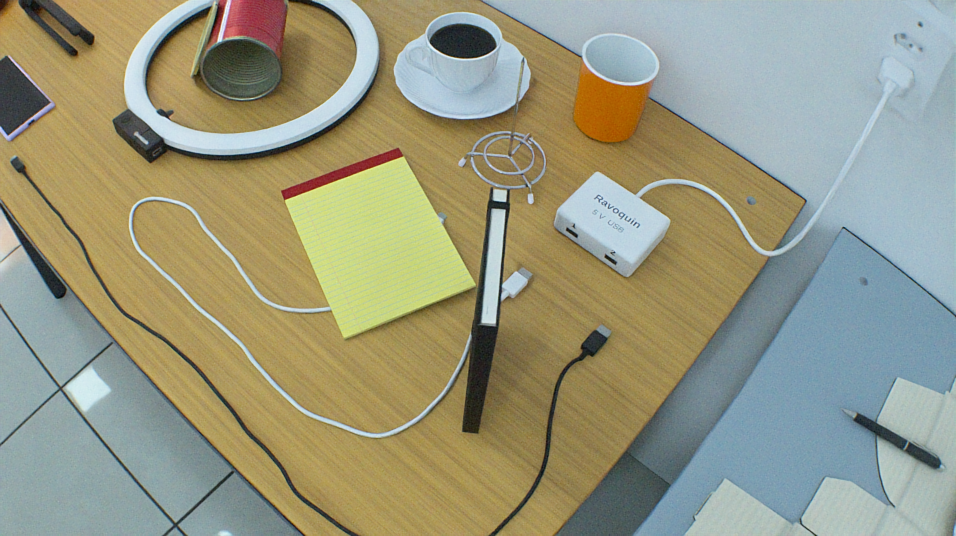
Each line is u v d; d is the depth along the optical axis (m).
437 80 0.867
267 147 0.790
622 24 0.839
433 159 0.809
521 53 0.907
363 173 0.782
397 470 0.626
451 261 0.726
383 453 0.634
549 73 0.890
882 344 0.707
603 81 0.759
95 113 0.834
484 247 0.531
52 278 1.551
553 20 0.908
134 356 0.670
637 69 0.815
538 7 0.910
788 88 0.737
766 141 0.802
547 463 0.634
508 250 0.750
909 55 0.570
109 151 0.802
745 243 0.768
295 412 0.650
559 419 0.657
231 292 0.711
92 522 1.344
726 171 0.820
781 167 0.809
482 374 0.550
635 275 0.740
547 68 0.894
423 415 0.651
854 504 0.611
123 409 1.480
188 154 0.793
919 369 0.692
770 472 0.633
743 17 0.721
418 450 0.637
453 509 0.610
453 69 0.806
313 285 0.719
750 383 0.680
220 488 1.405
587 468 0.633
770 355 0.697
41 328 1.568
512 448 0.641
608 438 0.648
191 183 0.780
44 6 0.893
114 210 0.758
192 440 1.455
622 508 1.418
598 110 0.793
